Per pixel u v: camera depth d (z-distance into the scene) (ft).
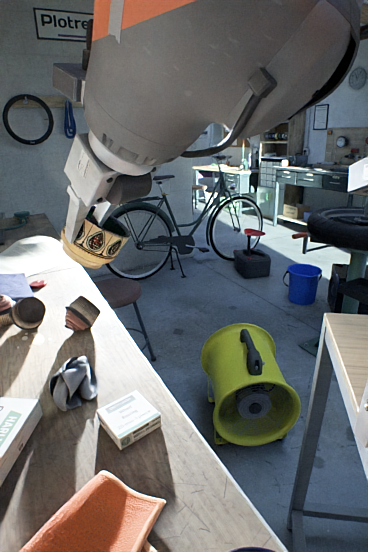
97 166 0.940
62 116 8.804
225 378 4.375
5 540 0.951
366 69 12.246
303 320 7.890
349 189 0.818
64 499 1.080
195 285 9.979
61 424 1.393
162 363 6.523
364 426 0.691
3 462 1.140
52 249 3.693
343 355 2.033
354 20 0.599
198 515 1.026
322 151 14.996
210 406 5.416
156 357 6.711
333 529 3.528
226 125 0.723
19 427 1.261
